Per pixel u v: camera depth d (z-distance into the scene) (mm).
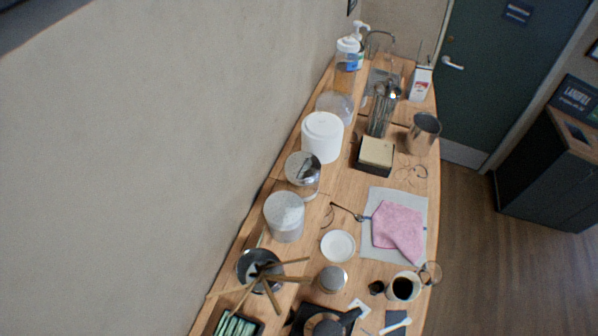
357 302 619
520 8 863
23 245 87
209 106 280
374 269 684
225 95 306
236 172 401
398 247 699
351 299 629
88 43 110
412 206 813
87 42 109
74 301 126
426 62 1125
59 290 112
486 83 1351
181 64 211
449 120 1736
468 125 1681
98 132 142
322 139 508
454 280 1393
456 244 1570
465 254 1507
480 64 1277
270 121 485
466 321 1182
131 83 161
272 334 342
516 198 1409
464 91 1490
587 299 1003
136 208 199
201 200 316
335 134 517
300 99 643
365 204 830
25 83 77
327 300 631
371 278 666
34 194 95
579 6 643
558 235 1444
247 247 446
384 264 691
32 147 90
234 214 434
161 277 252
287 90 528
